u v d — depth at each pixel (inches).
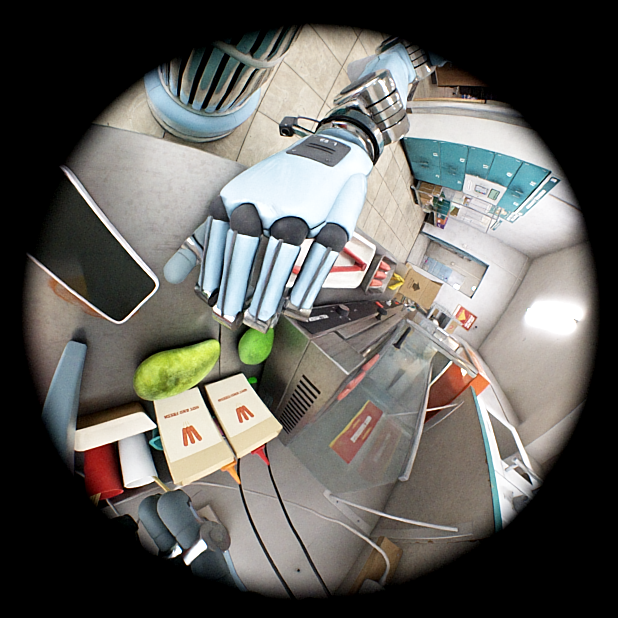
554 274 38.86
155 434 7.46
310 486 12.16
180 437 6.39
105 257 3.03
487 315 103.34
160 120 9.53
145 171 2.81
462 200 59.12
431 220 128.18
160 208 3.94
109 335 4.32
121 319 4.36
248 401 10.90
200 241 3.45
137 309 4.77
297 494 11.06
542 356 34.37
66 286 2.16
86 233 2.19
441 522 4.58
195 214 5.07
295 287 3.75
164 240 4.72
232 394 10.83
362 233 14.05
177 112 8.81
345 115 2.75
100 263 2.96
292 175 2.64
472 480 5.69
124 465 4.75
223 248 3.36
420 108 31.69
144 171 2.78
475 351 102.81
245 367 13.36
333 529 8.18
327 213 2.91
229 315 3.78
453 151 34.95
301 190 2.56
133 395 6.28
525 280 70.72
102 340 4.09
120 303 4.12
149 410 7.62
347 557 5.65
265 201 2.49
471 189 48.33
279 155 2.85
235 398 10.66
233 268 3.13
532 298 56.61
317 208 2.71
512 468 4.66
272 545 6.00
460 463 8.17
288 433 13.36
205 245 3.09
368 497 11.72
